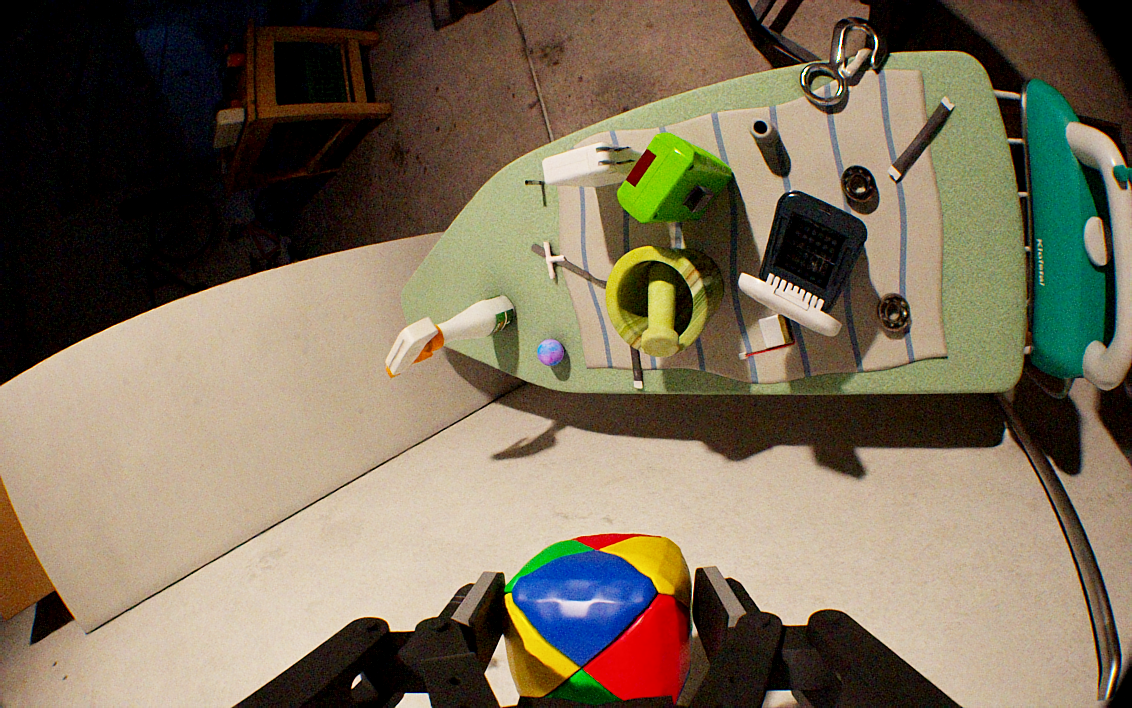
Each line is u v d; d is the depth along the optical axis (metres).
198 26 1.907
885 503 0.325
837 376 0.344
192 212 2.529
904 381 0.296
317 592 0.420
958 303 0.236
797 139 0.287
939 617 0.174
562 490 0.567
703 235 0.386
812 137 0.277
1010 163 0.148
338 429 0.734
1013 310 0.193
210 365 0.533
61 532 0.256
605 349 0.514
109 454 0.366
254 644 0.320
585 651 0.100
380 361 0.812
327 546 0.529
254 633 0.339
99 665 0.195
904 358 0.290
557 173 0.354
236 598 0.406
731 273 0.382
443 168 1.767
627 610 0.100
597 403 0.871
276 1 2.397
